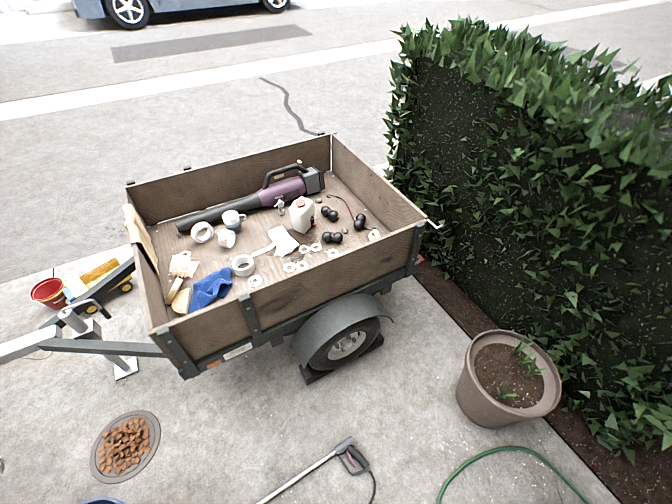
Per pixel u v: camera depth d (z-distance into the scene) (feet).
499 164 4.968
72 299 6.083
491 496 4.506
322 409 5.266
